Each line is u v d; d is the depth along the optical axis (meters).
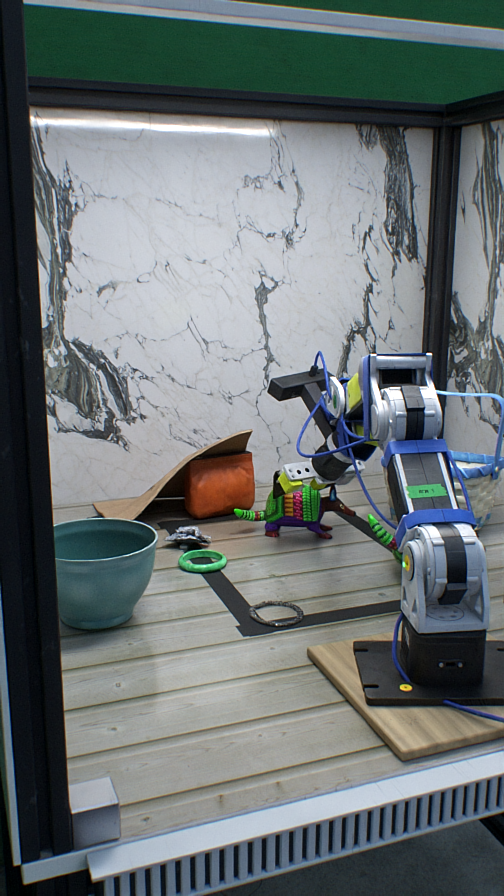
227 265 1.564
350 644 1.005
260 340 1.621
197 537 1.336
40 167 1.410
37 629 0.637
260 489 1.654
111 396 1.543
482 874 1.781
